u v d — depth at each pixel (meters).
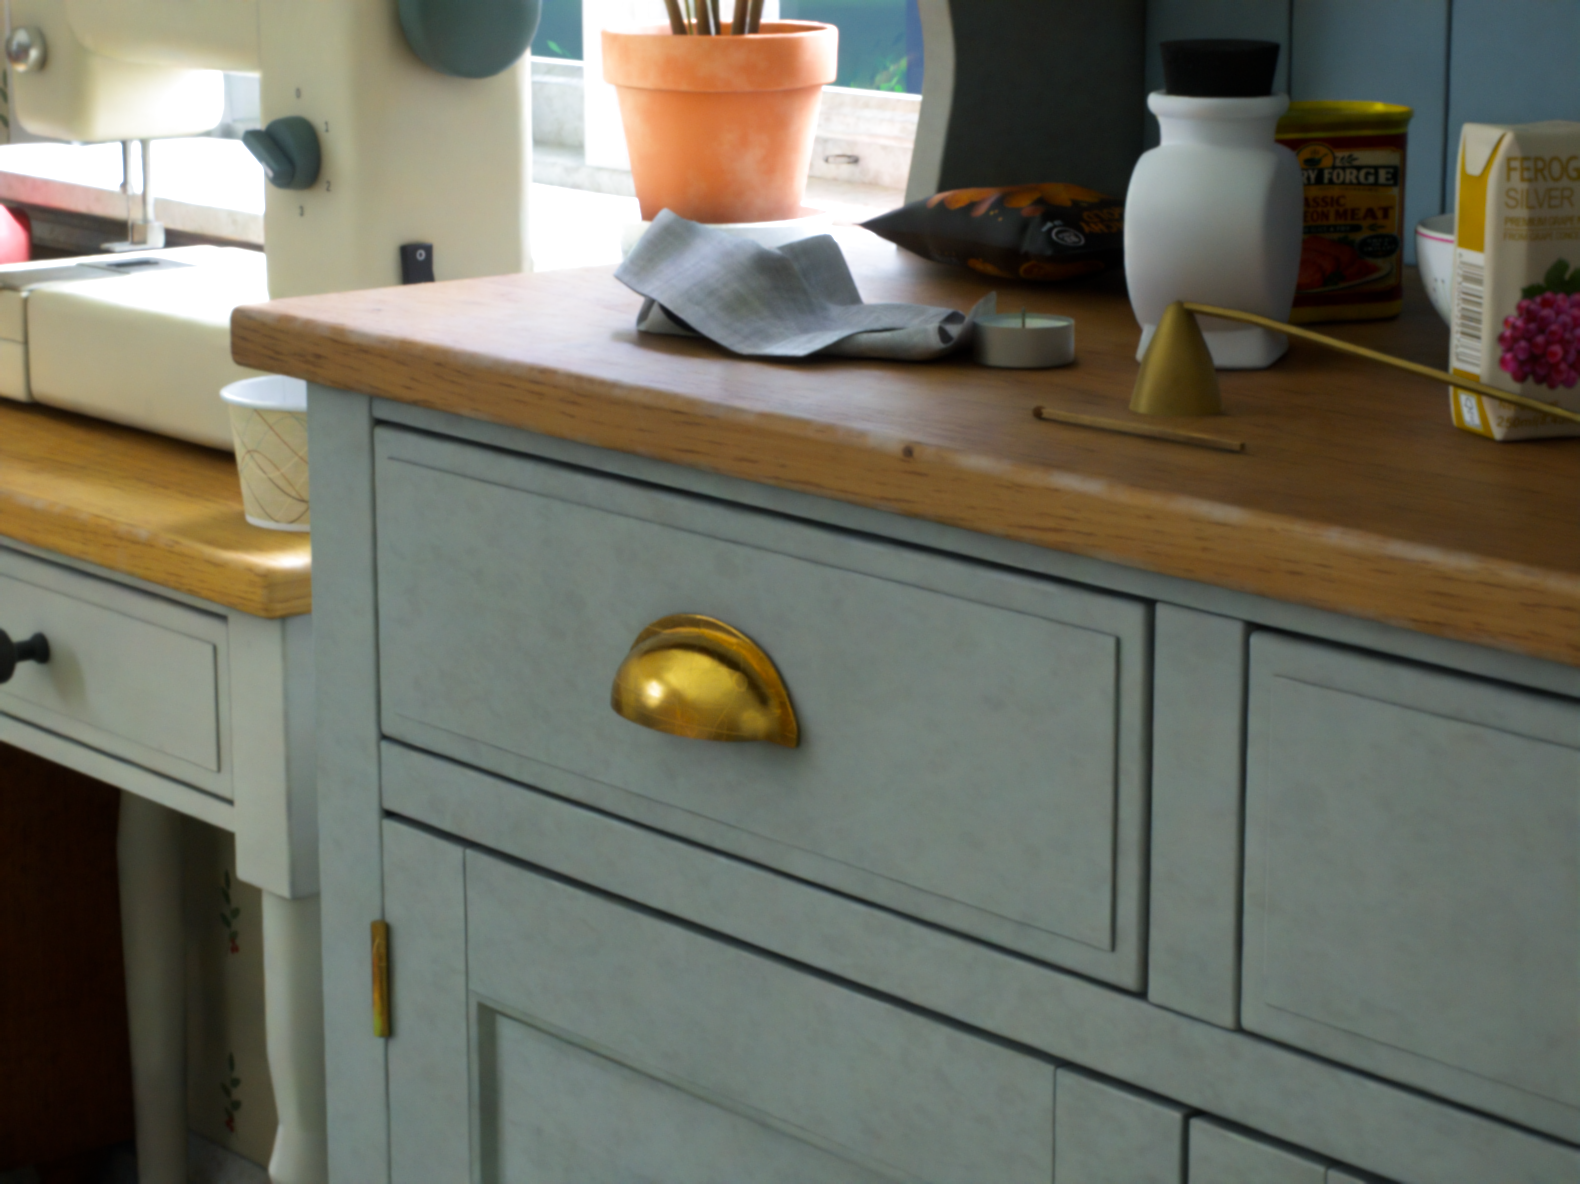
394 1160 1.631
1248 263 1.391
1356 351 1.287
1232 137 1.408
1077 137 1.795
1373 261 1.533
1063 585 1.264
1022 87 1.767
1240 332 1.417
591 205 2.280
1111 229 1.607
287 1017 1.757
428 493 1.539
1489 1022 1.141
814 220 2.019
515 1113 1.565
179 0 1.945
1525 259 1.254
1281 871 1.199
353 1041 1.646
